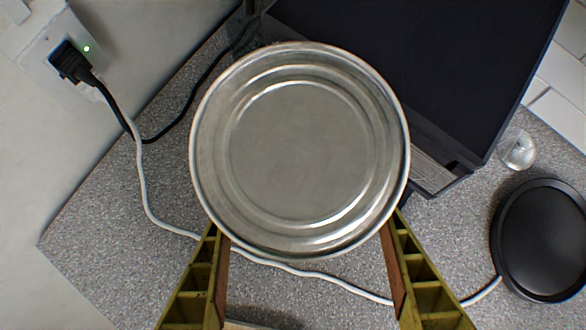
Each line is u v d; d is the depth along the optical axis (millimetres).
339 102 149
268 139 150
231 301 543
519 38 279
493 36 279
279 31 281
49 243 558
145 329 531
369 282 552
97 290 543
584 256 545
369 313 541
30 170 490
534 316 538
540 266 542
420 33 277
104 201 576
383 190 146
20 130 435
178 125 608
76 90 422
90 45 402
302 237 147
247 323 529
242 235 149
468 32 279
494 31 280
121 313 535
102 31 462
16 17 327
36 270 631
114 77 537
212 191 150
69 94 419
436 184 317
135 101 616
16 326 661
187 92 622
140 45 543
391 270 166
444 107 263
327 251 147
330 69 150
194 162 149
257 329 506
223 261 165
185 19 594
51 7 342
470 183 589
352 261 559
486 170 595
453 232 570
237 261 558
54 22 340
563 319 535
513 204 566
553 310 539
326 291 549
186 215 573
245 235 148
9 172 455
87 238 562
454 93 266
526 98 602
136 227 567
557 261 543
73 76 364
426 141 278
